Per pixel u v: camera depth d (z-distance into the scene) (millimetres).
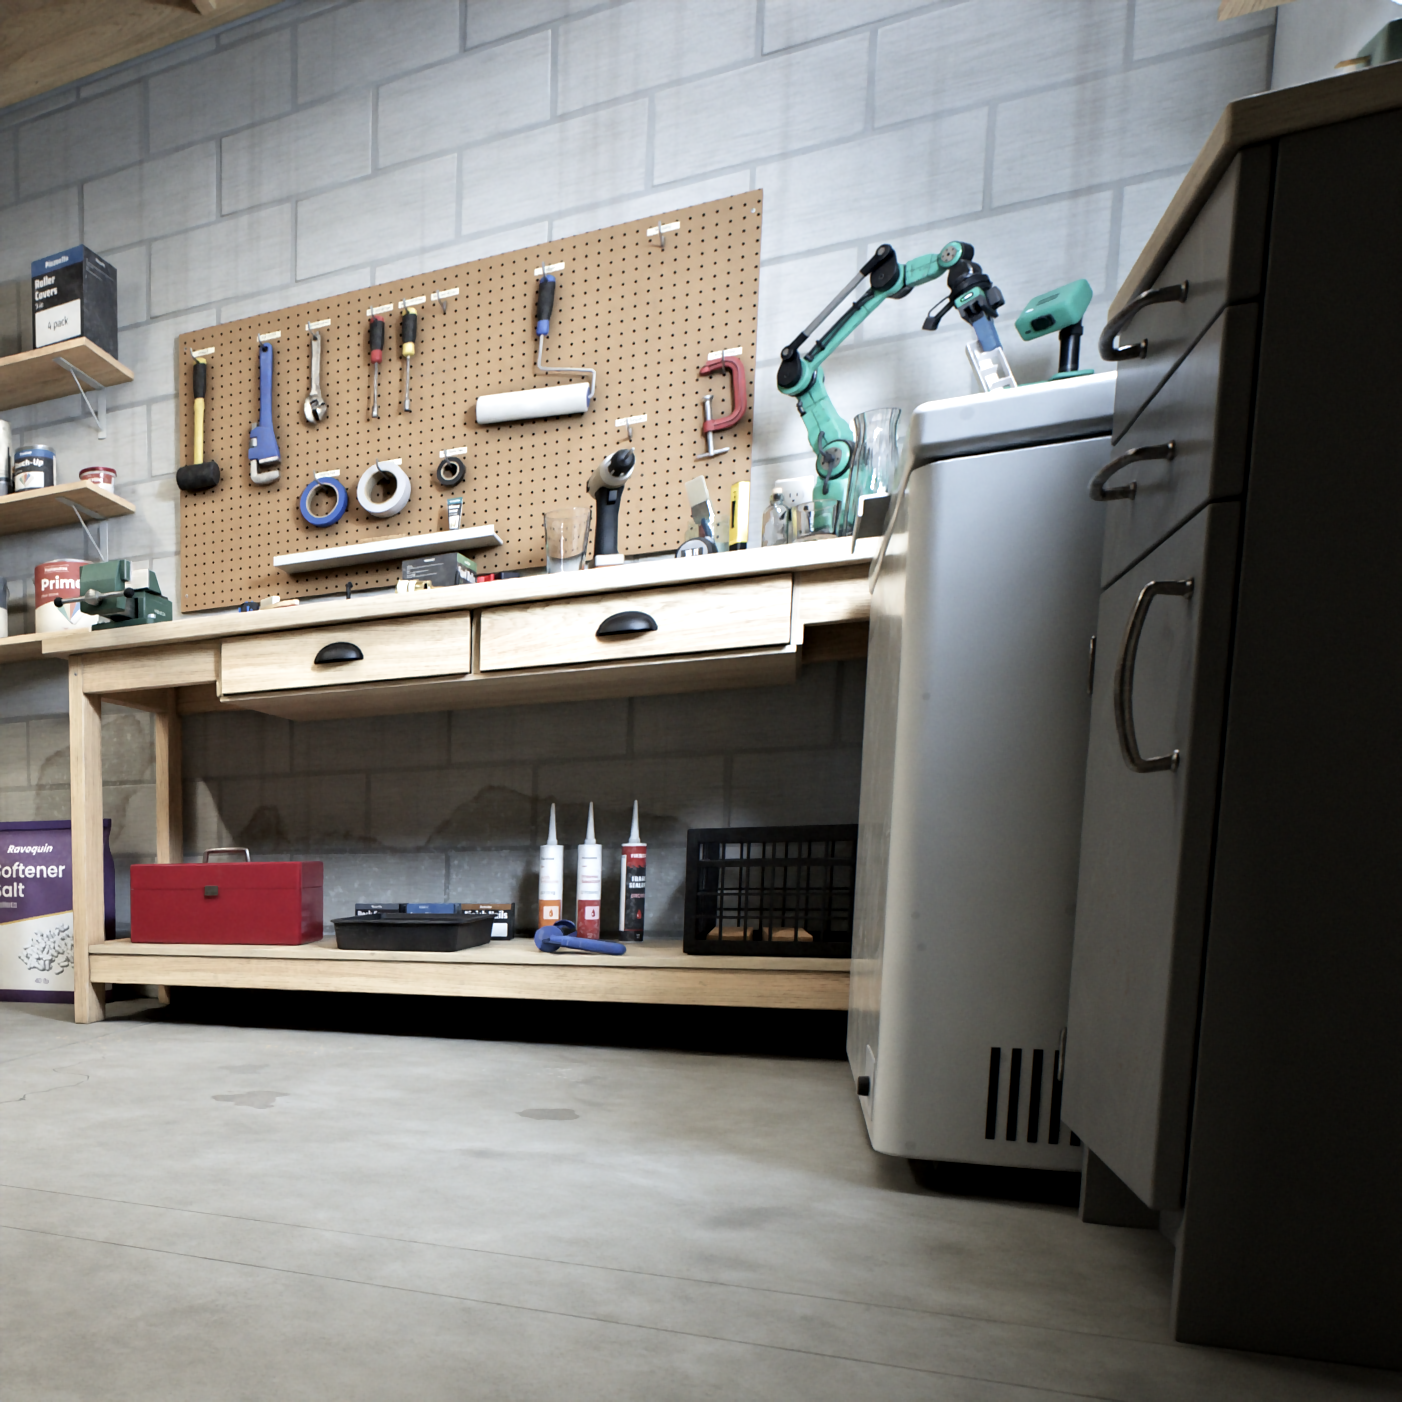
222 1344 976
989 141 2363
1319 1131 895
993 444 1265
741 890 2594
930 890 1326
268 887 2792
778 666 2304
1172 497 980
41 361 3144
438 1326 1006
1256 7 1718
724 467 2613
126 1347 973
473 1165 1528
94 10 3165
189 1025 2872
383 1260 1173
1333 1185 894
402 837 3055
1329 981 884
